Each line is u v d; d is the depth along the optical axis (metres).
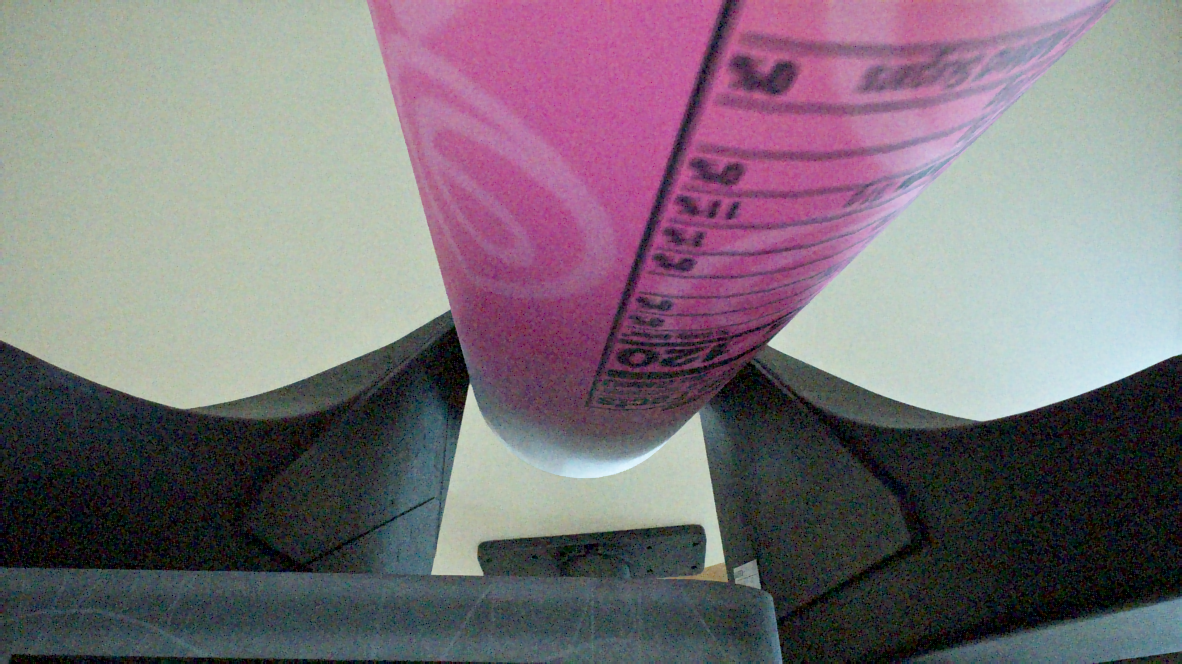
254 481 0.057
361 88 0.273
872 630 0.064
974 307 0.371
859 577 0.066
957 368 0.405
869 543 0.062
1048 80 0.282
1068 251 0.346
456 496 0.481
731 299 0.050
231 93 0.273
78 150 0.287
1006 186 0.317
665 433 0.106
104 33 0.255
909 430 0.056
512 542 0.522
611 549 0.513
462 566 0.552
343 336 0.368
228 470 0.053
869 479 0.062
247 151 0.291
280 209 0.311
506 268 0.054
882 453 0.061
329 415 0.072
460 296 0.073
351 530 0.078
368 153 0.293
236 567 0.055
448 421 0.125
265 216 0.314
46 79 0.266
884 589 0.062
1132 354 0.402
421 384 0.105
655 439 0.108
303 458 0.064
